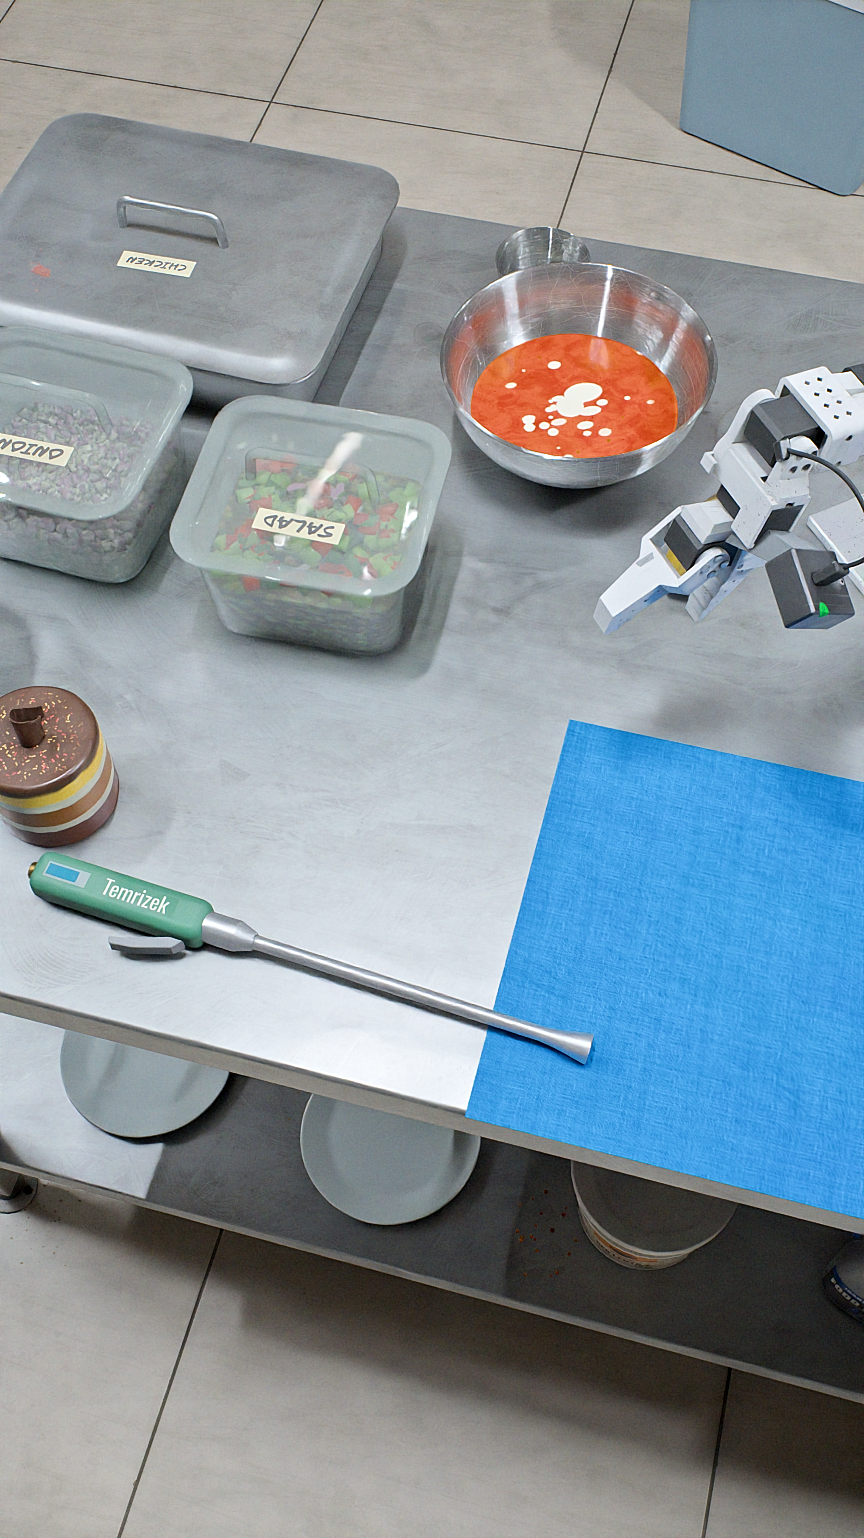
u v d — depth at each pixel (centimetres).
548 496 117.8
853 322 127.1
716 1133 91.6
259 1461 163.3
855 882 100.2
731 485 89.3
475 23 294.2
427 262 131.7
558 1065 94.0
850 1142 91.2
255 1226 154.5
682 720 107.1
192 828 103.2
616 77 284.9
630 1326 149.0
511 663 109.8
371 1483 162.1
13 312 119.6
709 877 100.5
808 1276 151.1
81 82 286.5
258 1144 158.8
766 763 105.0
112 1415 165.9
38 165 128.7
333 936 98.9
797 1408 165.3
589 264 118.9
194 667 110.0
